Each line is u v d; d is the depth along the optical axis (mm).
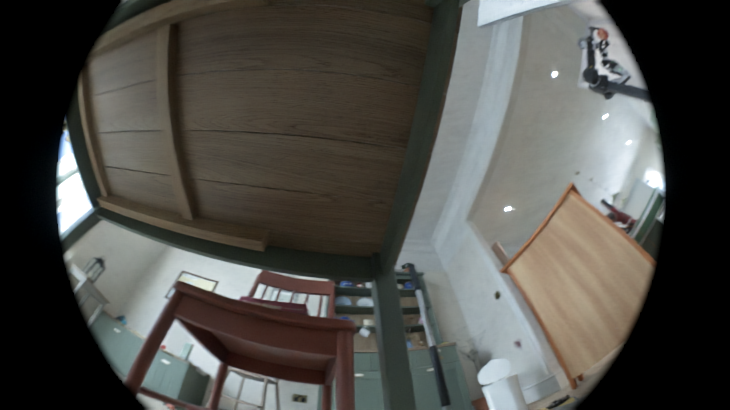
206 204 534
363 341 1933
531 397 846
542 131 2554
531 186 3068
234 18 305
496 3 847
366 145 470
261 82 387
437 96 335
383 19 333
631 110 2070
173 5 219
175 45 303
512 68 1798
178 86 361
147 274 1848
